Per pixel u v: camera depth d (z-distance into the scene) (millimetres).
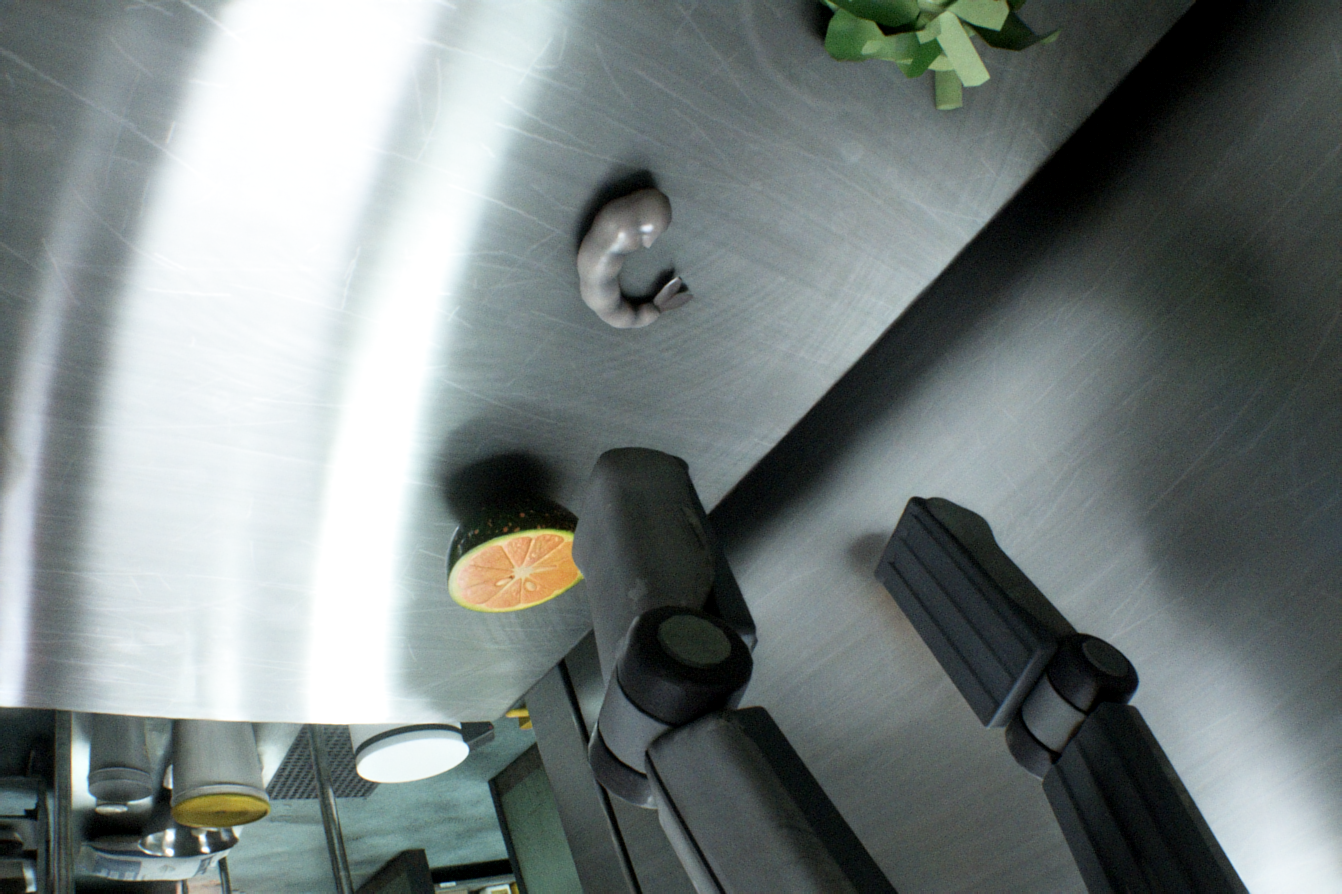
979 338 303
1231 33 226
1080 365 269
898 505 322
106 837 1955
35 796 2136
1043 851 247
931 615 111
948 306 316
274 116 155
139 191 153
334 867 1473
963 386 306
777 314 267
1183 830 64
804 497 361
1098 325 265
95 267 162
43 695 287
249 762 1607
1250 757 199
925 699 297
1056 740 89
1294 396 206
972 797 273
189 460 223
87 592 249
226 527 253
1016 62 210
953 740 285
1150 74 252
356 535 282
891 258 263
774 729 65
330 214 181
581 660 469
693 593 78
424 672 384
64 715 1284
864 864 54
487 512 271
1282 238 211
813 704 338
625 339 252
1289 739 191
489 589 289
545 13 160
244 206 169
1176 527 233
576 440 283
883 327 292
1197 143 237
